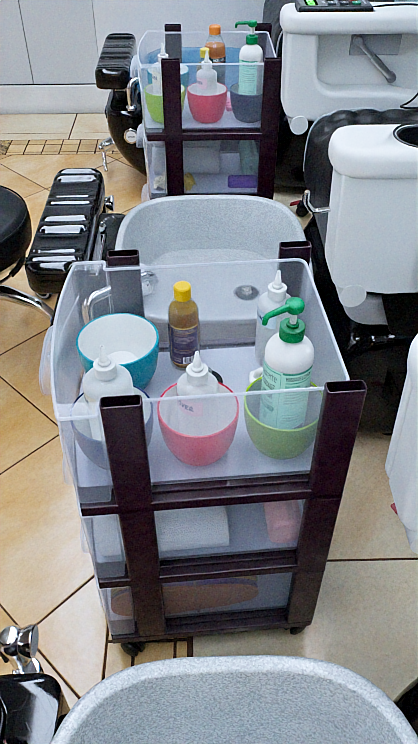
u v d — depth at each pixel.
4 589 1.238
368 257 1.007
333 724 0.787
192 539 0.957
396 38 1.506
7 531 1.333
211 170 1.912
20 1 2.678
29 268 1.229
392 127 0.941
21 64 2.848
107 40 2.390
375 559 1.286
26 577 1.257
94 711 0.736
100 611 1.205
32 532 1.331
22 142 2.758
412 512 0.678
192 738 0.822
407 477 0.659
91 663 1.134
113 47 2.320
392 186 0.925
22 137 2.796
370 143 0.900
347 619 1.193
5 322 1.845
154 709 0.785
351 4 1.413
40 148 2.713
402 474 0.677
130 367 0.905
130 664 1.133
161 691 0.773
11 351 1.752
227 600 1.103
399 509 0.694
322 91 1.526
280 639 1.165
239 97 1.682
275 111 1.665
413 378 0.589
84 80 2.901
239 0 2.694
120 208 2.333
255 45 1.628
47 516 1.360
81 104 2.962
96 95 2.936
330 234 1.022
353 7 1.406
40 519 1.355
